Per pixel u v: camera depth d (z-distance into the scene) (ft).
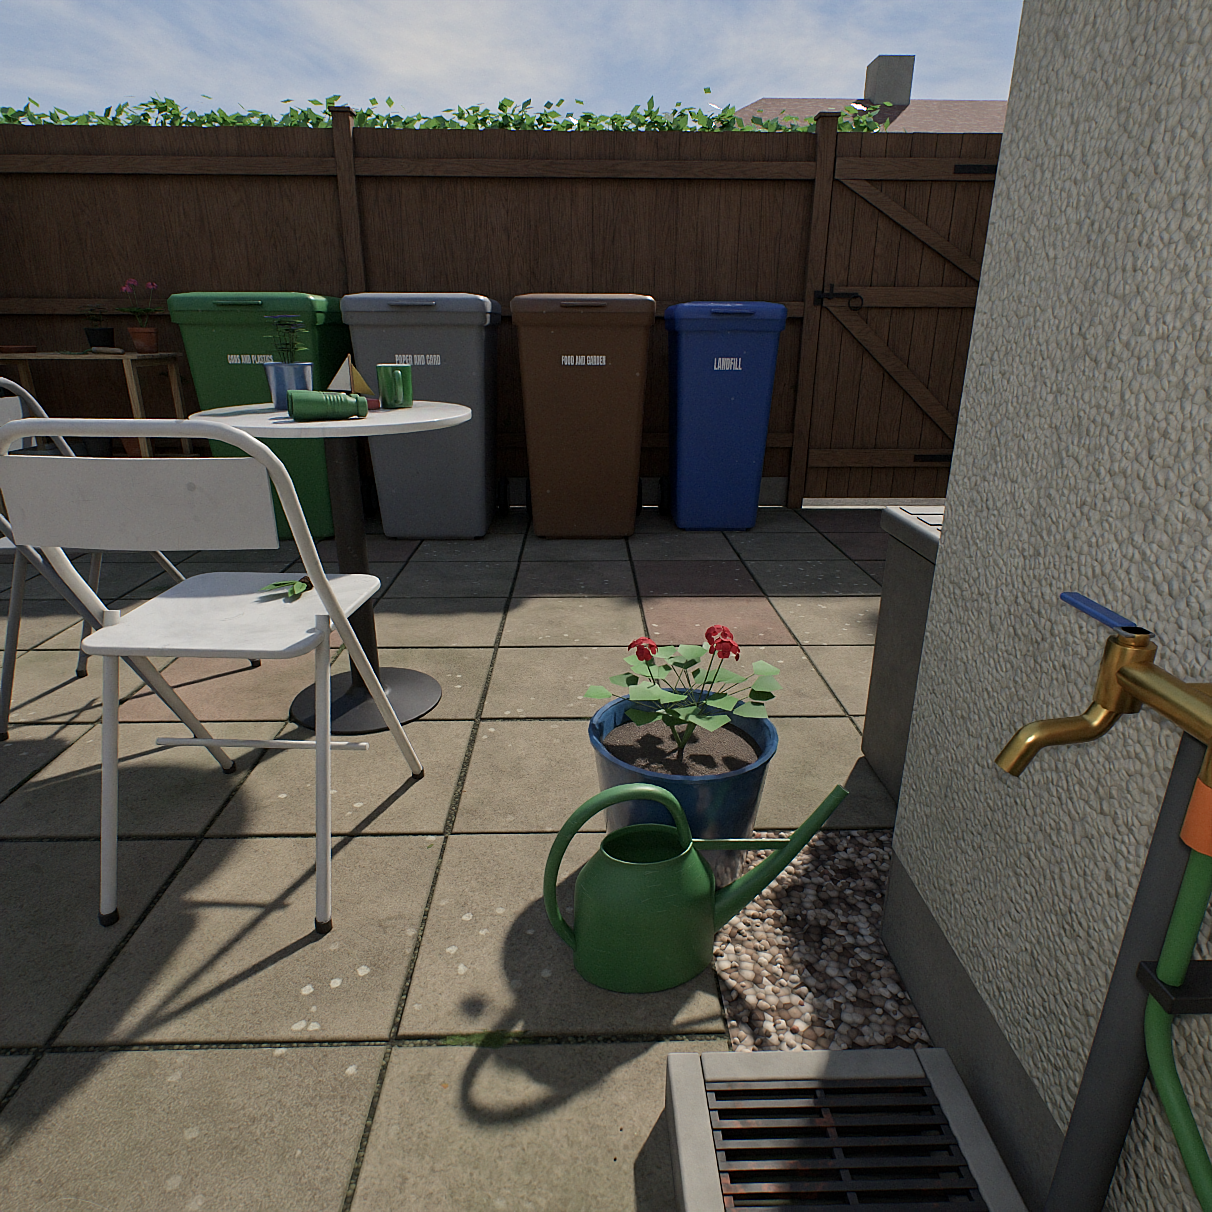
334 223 12.035
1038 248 2.611
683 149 11.805
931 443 13.347
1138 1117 2.161
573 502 11.229
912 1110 2.870
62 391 12.773
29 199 11.820
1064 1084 2.494
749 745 4.419
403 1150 2.976
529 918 4.141
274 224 12.011
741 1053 3.056
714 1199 2.543
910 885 3.697
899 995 3.688
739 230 12.208
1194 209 1.946
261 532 3.386
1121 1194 2.231
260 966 3.828
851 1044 3.442
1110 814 2.269
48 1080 3.250
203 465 3.272
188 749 5.785
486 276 12.347
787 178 11.866
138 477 3.274
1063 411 2.480
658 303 12.427
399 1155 2.958
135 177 11.756
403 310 10.014
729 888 3.863
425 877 4.450
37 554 5.420
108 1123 3.074
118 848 4.692
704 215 12.122
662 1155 2.962
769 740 4.244
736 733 4.548
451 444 10.833
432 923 4.104
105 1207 2.780
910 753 3.657
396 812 5.042
